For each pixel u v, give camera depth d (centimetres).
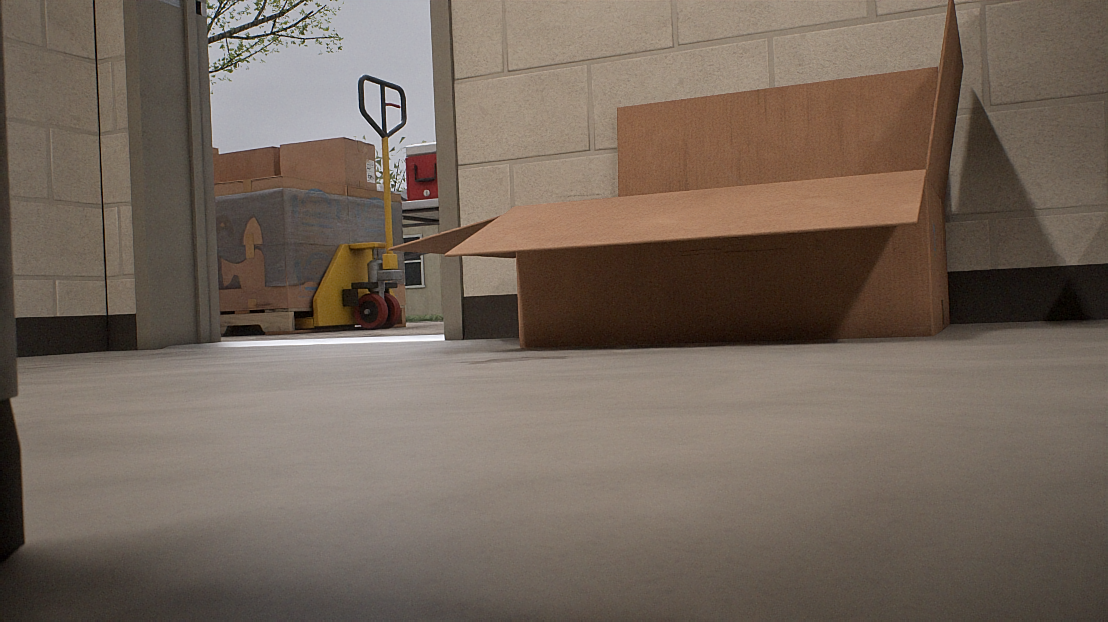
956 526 27.3
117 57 283.6
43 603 23.6
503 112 235.3
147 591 24.3
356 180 528.7
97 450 53.0
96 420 70.4
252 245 473.1
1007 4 192.4
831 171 202.5
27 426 68.2
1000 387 65.4
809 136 204.8
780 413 56.1
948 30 145.7
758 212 140.0
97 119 286.2
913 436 44.8
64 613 22.7
